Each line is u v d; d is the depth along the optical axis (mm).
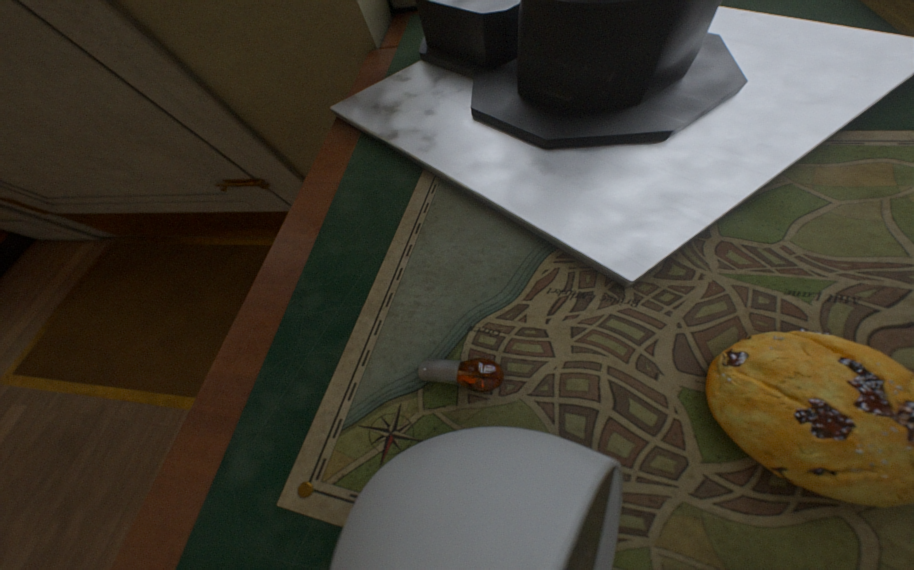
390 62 352
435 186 243
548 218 199
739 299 167
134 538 158
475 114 257
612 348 165
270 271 230
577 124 225
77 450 802
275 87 444
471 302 190
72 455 798
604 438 146
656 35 179
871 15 263
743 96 225
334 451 161
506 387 164
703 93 220
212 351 880
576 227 192
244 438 172
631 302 175
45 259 1195
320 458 161
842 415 115
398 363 179
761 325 159
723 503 129
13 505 759
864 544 117
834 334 153
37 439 835
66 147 656
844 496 113
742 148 202
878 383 119
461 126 257
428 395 168
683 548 124
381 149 276
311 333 197
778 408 122
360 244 227
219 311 944
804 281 167
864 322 153
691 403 148
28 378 932
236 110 493
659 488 134
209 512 157
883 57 222
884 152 197
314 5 335
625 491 136
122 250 1146
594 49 189
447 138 252
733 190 188
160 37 385
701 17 181
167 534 157
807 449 115
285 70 415
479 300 190
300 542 145
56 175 778
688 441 141
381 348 185
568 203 202
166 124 545
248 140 543
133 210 926
